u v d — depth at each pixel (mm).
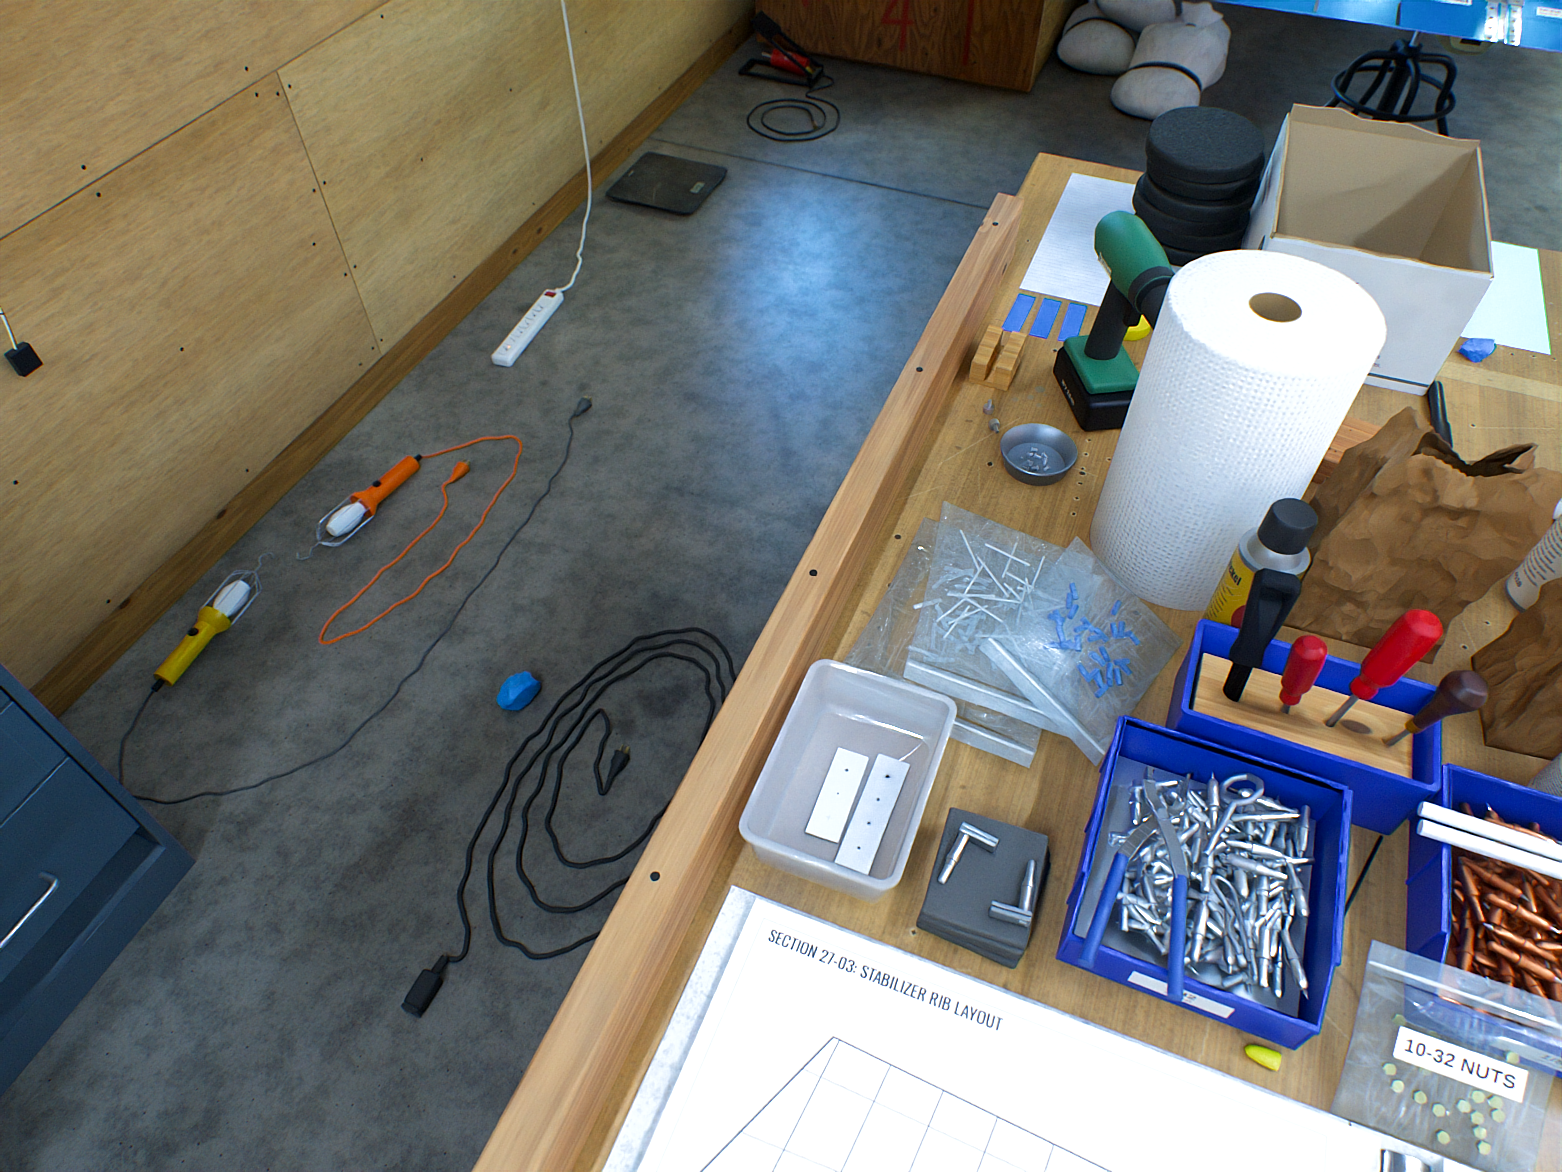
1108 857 870
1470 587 947
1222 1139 742
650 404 2668
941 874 836
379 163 2429
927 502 1167
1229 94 3768
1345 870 811
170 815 1924
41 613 1958
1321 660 830
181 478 2167
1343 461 998
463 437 2589
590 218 3237
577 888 1832
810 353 2803
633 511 2424
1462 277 1167
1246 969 794
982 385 1298
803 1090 763
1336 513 1011
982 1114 752
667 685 2109
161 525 2154
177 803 1939
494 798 1935
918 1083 766
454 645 2174
